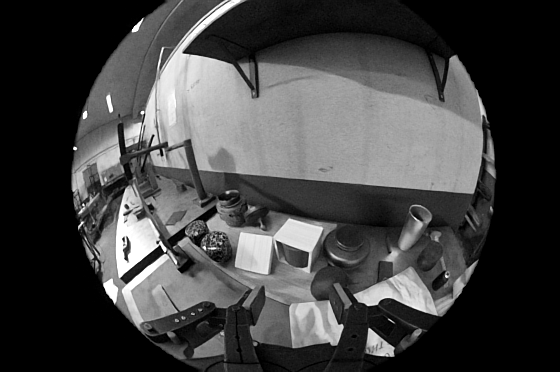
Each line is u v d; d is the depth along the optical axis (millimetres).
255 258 267
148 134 1274
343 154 333
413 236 191
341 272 180
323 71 264
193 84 470
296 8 104
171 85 573
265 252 272
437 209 220
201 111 508
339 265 210
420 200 255
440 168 190
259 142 435
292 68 291
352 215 385
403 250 222
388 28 82
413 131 214
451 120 116
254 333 96
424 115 177
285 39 242
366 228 347
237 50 263
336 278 169
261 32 196
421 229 173
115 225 1089
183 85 510
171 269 192
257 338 87
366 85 233
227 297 163
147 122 1192
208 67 396
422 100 163
